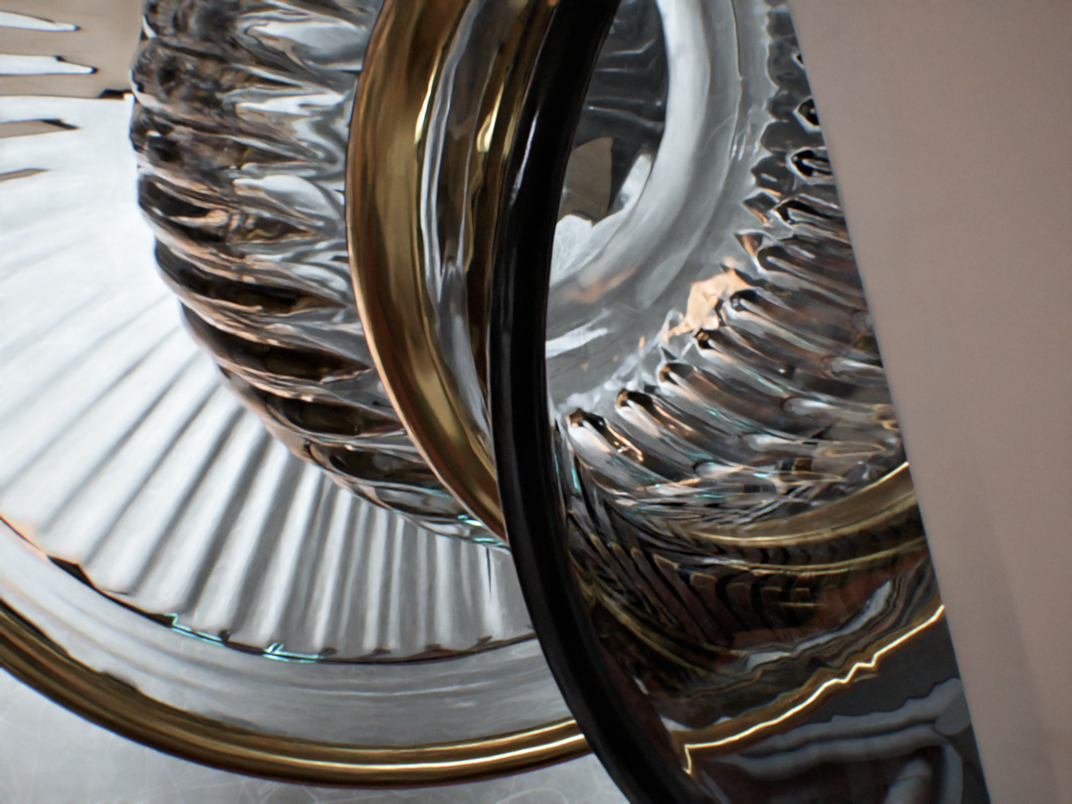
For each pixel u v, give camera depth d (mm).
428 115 106
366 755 169
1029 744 51
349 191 110
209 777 376
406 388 111
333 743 169
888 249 52
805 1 53
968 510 51
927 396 52
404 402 112
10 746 373
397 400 113
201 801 373
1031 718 50
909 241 50
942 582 55
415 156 107
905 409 54
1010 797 53
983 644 53
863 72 50
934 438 52
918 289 51
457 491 115
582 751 176
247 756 164
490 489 113
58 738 376
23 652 155
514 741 174
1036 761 51
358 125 109
